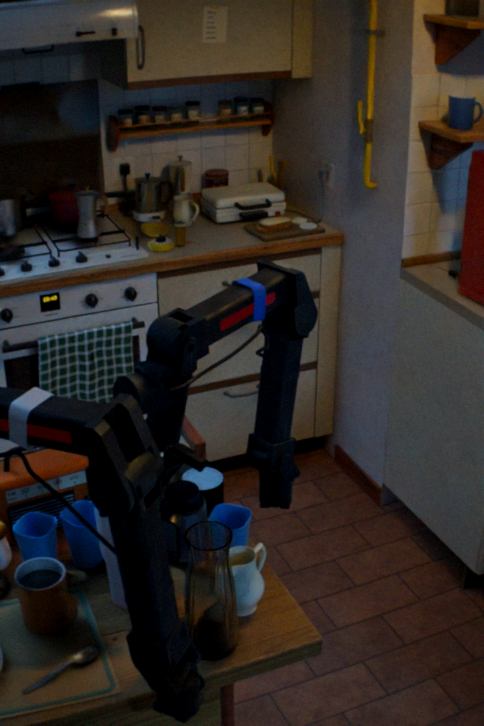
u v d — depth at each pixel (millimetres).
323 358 3286
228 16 2851
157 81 2849
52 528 1397
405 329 2830
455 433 2671
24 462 1072
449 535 2798
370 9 2560
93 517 1468
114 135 3132
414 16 2442
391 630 2618
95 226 2907
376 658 2513
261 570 1464
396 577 2840
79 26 2534
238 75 2955
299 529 3075
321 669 2478
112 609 1374
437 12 2466
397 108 2624
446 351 2639
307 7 2949
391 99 2644
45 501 1494
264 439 1549
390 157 2716
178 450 1364
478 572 2679
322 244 3056
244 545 1437
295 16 2946
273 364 1501
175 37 2810
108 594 1406
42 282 2696
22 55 2939
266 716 2318
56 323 2793
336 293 3190
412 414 2884
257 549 1368
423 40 2488
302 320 1457
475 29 2323
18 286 2668
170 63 2842
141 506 1024
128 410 1030
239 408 3223
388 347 2949
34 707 1176
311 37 3003
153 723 1658
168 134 3283
